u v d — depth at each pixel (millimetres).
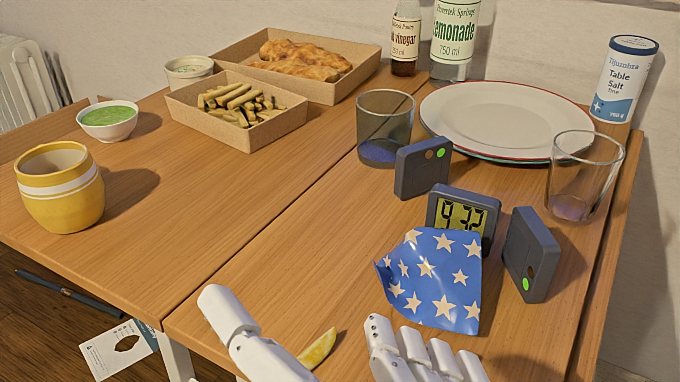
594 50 892
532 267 507
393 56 987
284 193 689
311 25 1167
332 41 1068
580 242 607
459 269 504
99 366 1327
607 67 821
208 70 927
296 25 1188
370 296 537
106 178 720
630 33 852
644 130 916
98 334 1412
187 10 1342
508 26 946
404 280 534
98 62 1659
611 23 859
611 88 824
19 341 1393
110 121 787
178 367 966
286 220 641
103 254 591
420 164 651
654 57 851
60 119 1641
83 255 589
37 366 1328
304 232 622
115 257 586
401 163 640
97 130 766
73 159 643
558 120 820
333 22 1134
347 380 455
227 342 193
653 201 971
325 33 1159
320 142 801
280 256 587
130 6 1447
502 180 714
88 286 563
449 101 868
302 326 505
